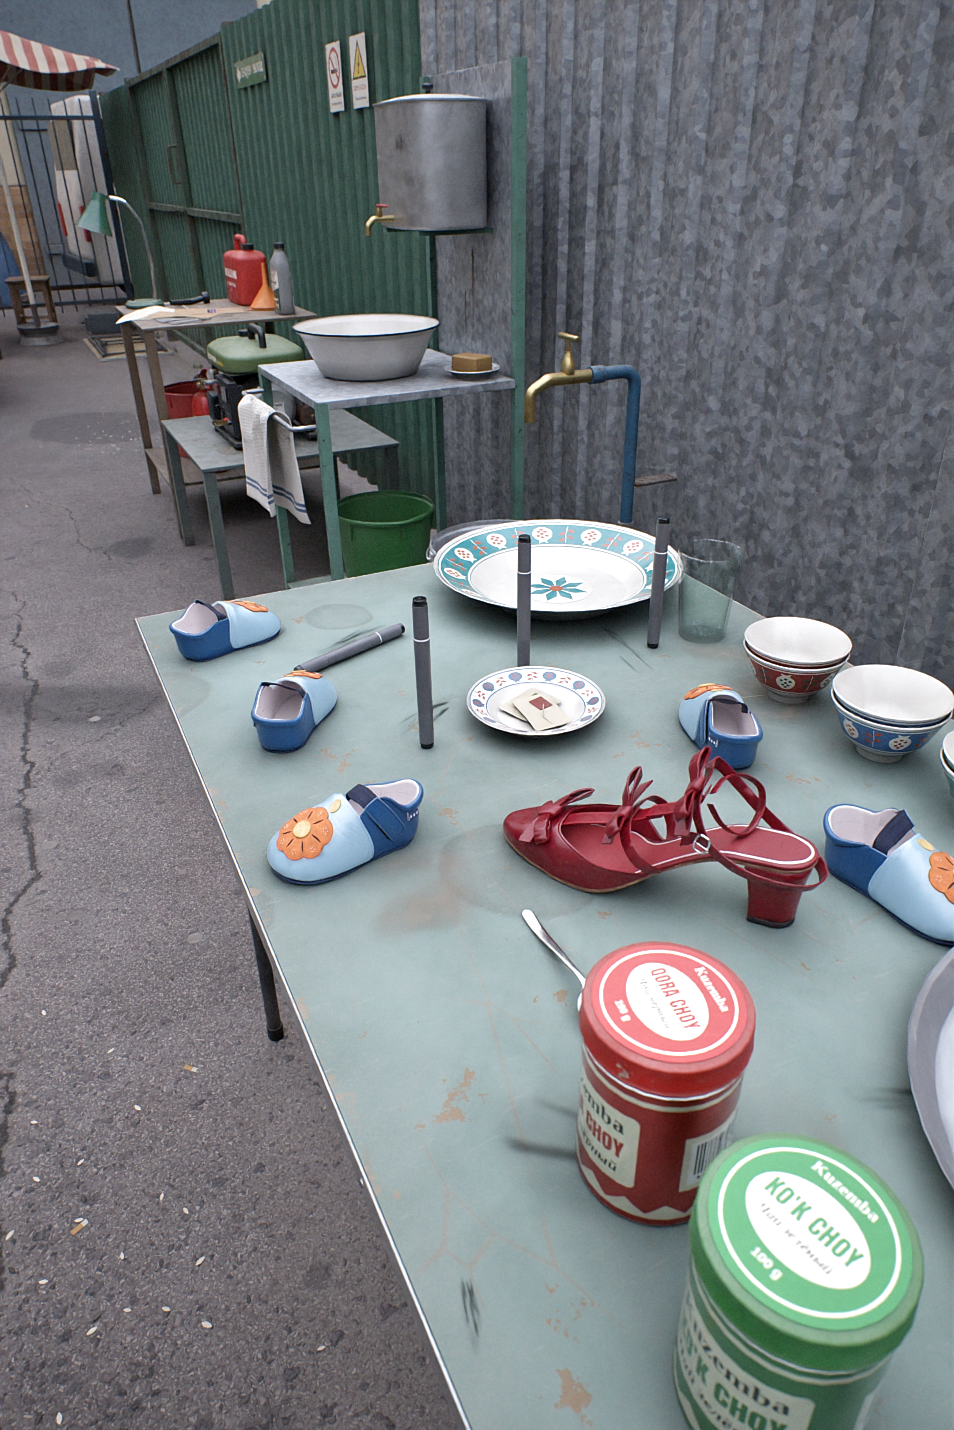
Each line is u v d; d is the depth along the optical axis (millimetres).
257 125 4277
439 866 760
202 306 3739
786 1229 370
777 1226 371
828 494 1692
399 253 3154
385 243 3241
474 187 2133
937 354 1447
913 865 685
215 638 1079
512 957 672
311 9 3355
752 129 1679
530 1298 470
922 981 646
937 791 839
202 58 5069
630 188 2020
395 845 773
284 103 3857
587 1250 490
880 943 678
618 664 1061
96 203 3500
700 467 1996
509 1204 512
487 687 982
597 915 708
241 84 4299
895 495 1561
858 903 715
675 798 836
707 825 801
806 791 842
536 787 854
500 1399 432
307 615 1191
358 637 1133
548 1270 481
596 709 935
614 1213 507
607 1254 488
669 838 732
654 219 1957
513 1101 569
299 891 737
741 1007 468
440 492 2860
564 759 894
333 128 3427
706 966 492
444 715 969
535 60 2195
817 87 1535
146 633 1153
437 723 955
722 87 1720
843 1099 566
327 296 3916
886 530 1594
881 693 910
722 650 1087
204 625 1117
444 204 2120
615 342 2183
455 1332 457
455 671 1053
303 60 3541
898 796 833
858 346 1558
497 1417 425
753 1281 353
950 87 1317
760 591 1915
